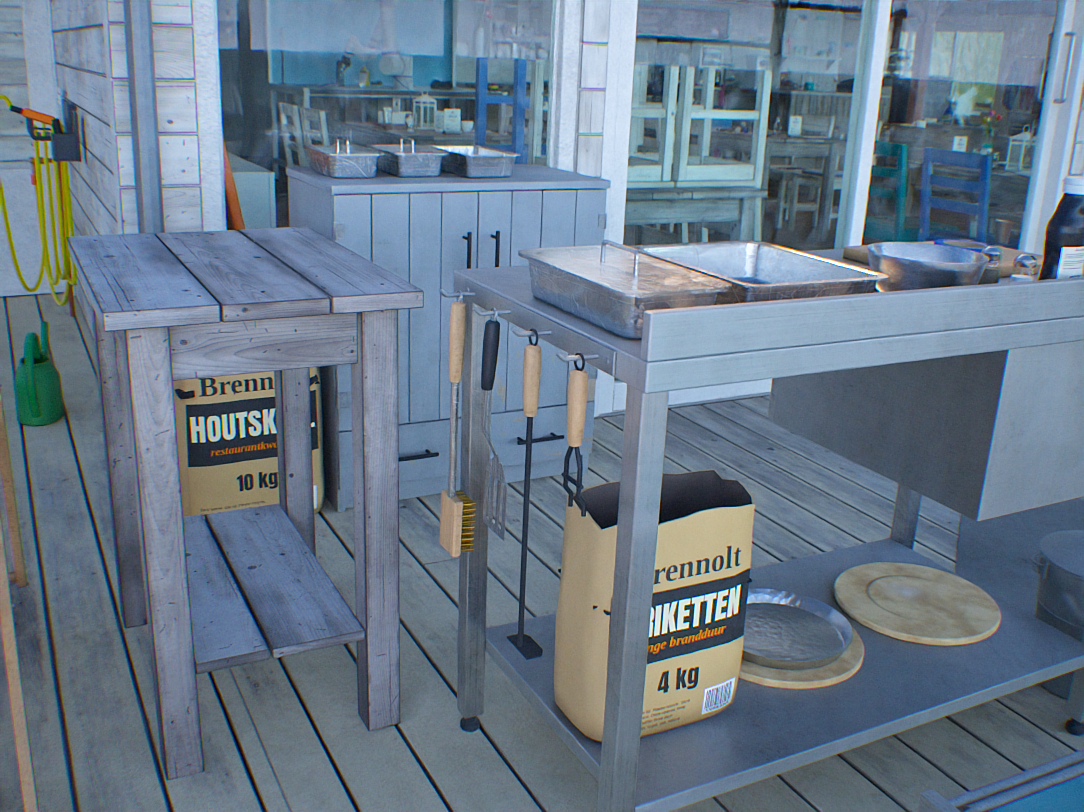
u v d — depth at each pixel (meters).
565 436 3.202
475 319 1.751
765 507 3.108
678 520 1.575
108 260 1.889
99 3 3.040
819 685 1.843
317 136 6.266
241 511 2.403
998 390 1.654
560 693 1.720
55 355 4.302
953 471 1.754
